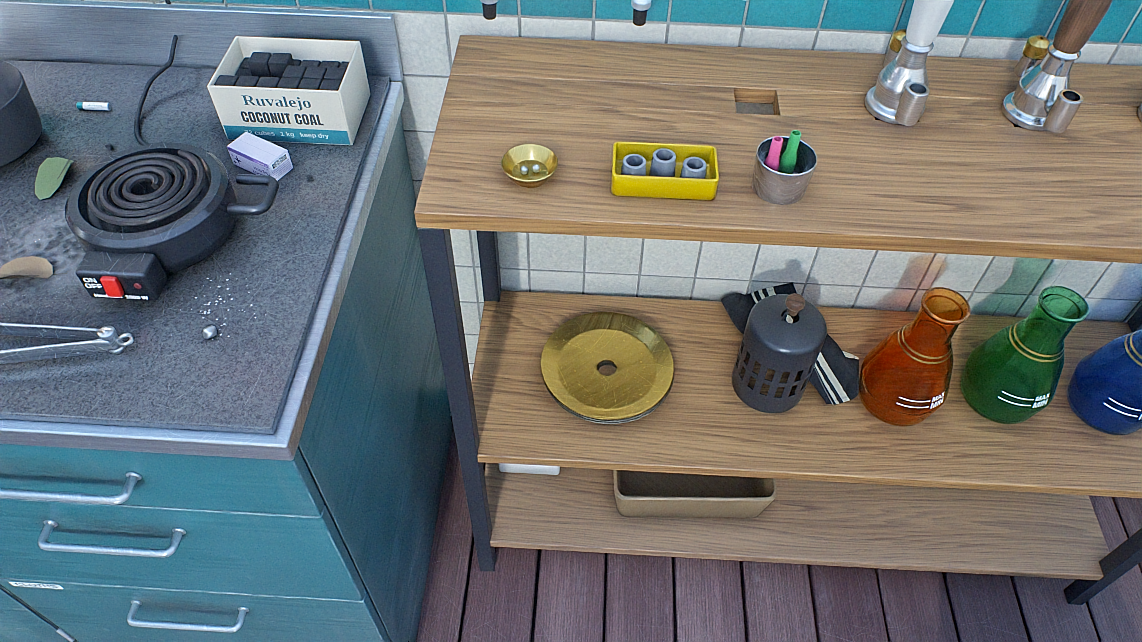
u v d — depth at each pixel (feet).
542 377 4.548
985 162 3.136
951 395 4.515
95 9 3.638
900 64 3.163
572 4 3.555
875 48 3.638
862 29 3.571
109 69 3.809
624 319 4.722
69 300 2.917
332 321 2.998
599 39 3.679
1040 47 3.253
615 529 5.106
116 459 2.834
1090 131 3.270
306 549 3.345
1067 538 5.112
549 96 3.359
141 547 3.426
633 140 3.185
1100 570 4.982
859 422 4.394
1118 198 3.019
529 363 4.608
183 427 2.620
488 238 4.485
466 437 4.088
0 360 2.693
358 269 3.409
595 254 4.749
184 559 3.501
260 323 2.865
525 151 3.068
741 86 3.422
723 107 3.331
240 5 3.650
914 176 3.077
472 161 3.090
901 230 2.892
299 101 3.321
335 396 3.186
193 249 2.914
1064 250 2.883
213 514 3.135
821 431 4.355
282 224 3.177
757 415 4.412
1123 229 2.914
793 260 4.700
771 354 4.062
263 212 3.018
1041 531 5.140
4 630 4.432
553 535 5.074
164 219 2.915
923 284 4.796
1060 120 3.098
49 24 3.708
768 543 5.063
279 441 2.612
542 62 3.509
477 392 4.478
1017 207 2.978
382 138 3.581
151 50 3.787
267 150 3.304
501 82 3.415
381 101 3.691
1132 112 3.358
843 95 3.397
